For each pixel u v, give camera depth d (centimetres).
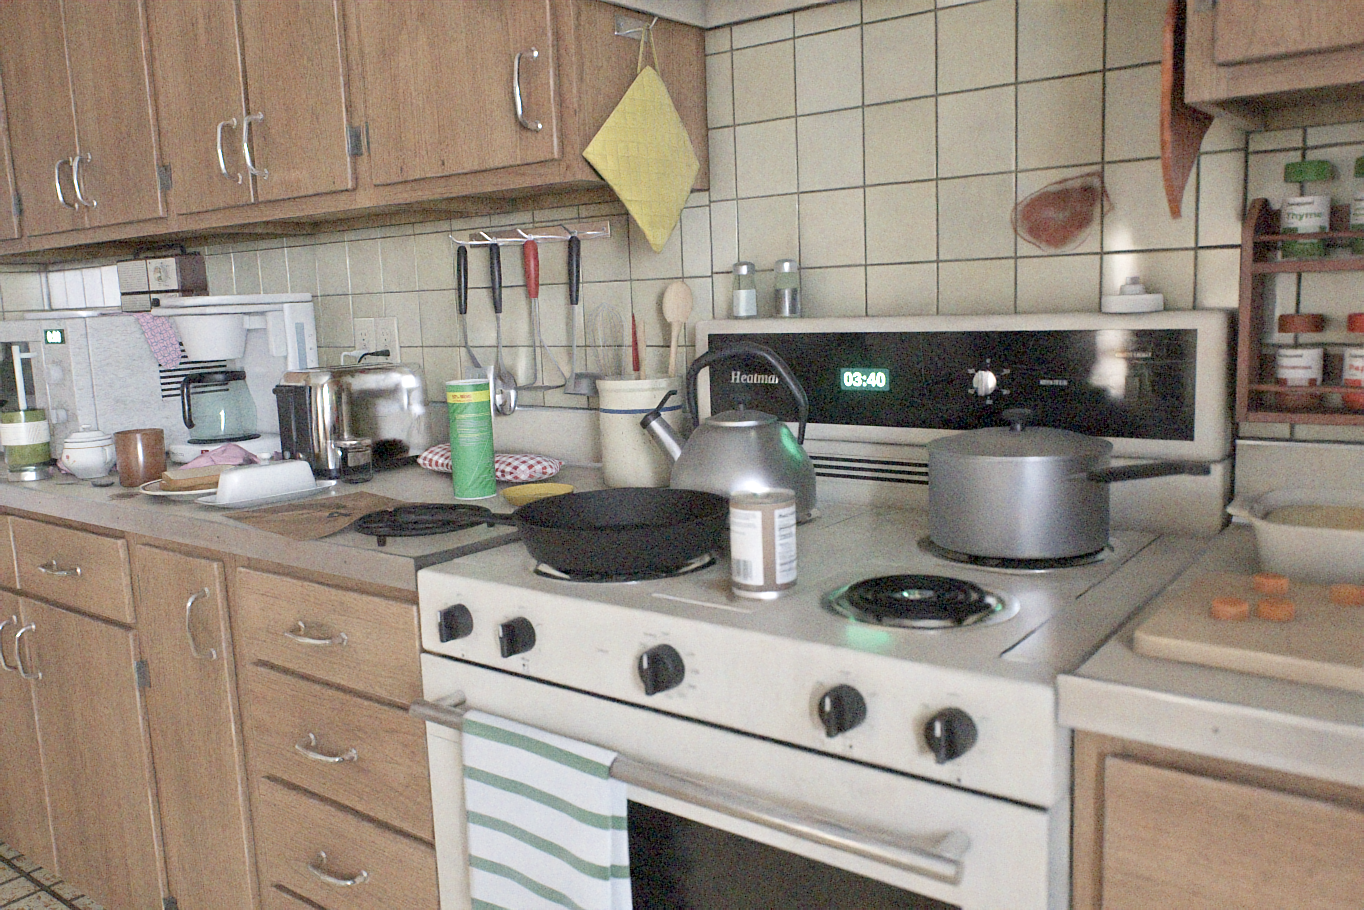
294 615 151.6
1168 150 109.4
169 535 166.2
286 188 188.0
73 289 308.4
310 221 232.8
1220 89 100.8
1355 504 116.1
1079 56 136.0
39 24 233.7
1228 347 126.3
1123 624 95.4
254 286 253.2
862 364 153.5
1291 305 125.8
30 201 248.1
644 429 152.9
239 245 254.6
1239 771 80.3
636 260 183.4
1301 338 125.7
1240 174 127.1
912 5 148.1
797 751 99.5
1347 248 121.7
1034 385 139.0
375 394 196.5
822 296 163.0
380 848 147.0
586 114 149.8
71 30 225.6
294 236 241.1
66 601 196.9
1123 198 135.3
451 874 134.0
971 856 90.2
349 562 138.7
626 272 185.2
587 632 114.2
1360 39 92.5
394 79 167.2
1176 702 79.0
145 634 183.3
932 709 90.9
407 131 167.1
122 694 188.3
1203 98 101.8
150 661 180.1
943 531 124.3
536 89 149.9
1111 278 137.5
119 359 220.1
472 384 165.2
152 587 176.0
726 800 97.8
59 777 210.5
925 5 147.0
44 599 206.6
